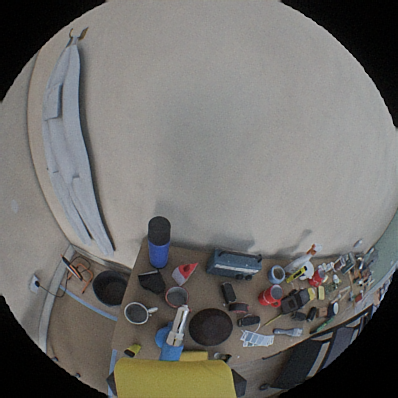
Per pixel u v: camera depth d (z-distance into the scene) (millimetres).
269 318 410
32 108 234
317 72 159
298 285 547
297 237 593
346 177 344
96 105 313
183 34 177
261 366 448
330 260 694
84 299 764
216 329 346
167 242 441
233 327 386
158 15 114
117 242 780
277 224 545
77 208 516
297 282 563
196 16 124
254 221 546
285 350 545
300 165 374
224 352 289
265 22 95
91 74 235
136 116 344
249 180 438
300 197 448
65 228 853
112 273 926
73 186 426
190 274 534
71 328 450
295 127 305
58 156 327
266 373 339
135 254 838
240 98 291
